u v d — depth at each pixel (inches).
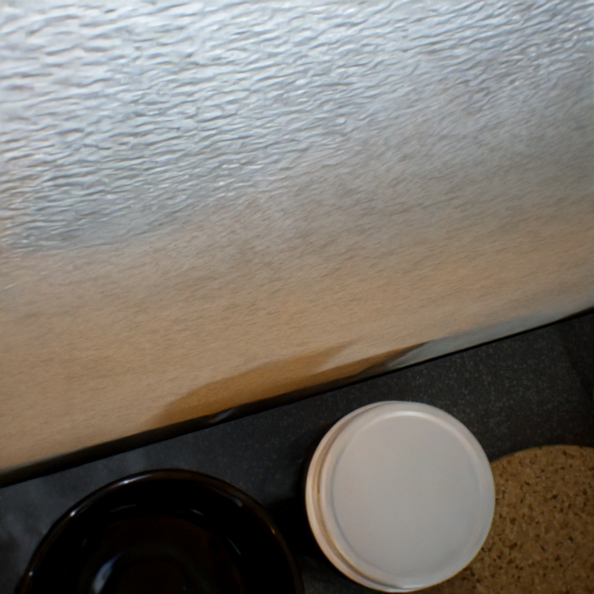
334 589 20.19
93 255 5.05
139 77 3.15
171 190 4.40
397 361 19.55
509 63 4.12
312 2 3.01
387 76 3.83
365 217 6.13
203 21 2.91
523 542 20.87
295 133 4.16
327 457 15.67
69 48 2.81
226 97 3.54
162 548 19.16
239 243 5.78
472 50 3.83
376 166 5.06
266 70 3.41
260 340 10.23
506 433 21.75
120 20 2.75
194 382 12.15
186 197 4.57
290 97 3.73
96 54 2.90
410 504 15.82
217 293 7.05
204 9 2.84
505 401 21.92
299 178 4.84
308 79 3.61
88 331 6.96
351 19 3.21
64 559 18.58
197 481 16.92
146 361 9.21
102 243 4.89
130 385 10.55
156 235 5.05
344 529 15.50
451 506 15.96
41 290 5.42
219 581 19.24
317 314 9.65
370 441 15.91
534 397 22.09
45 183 3.82
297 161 4.56
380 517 15.67
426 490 15.93
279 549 17.02
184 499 19.06
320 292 8.41
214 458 20.26
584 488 21.44
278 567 17.32
